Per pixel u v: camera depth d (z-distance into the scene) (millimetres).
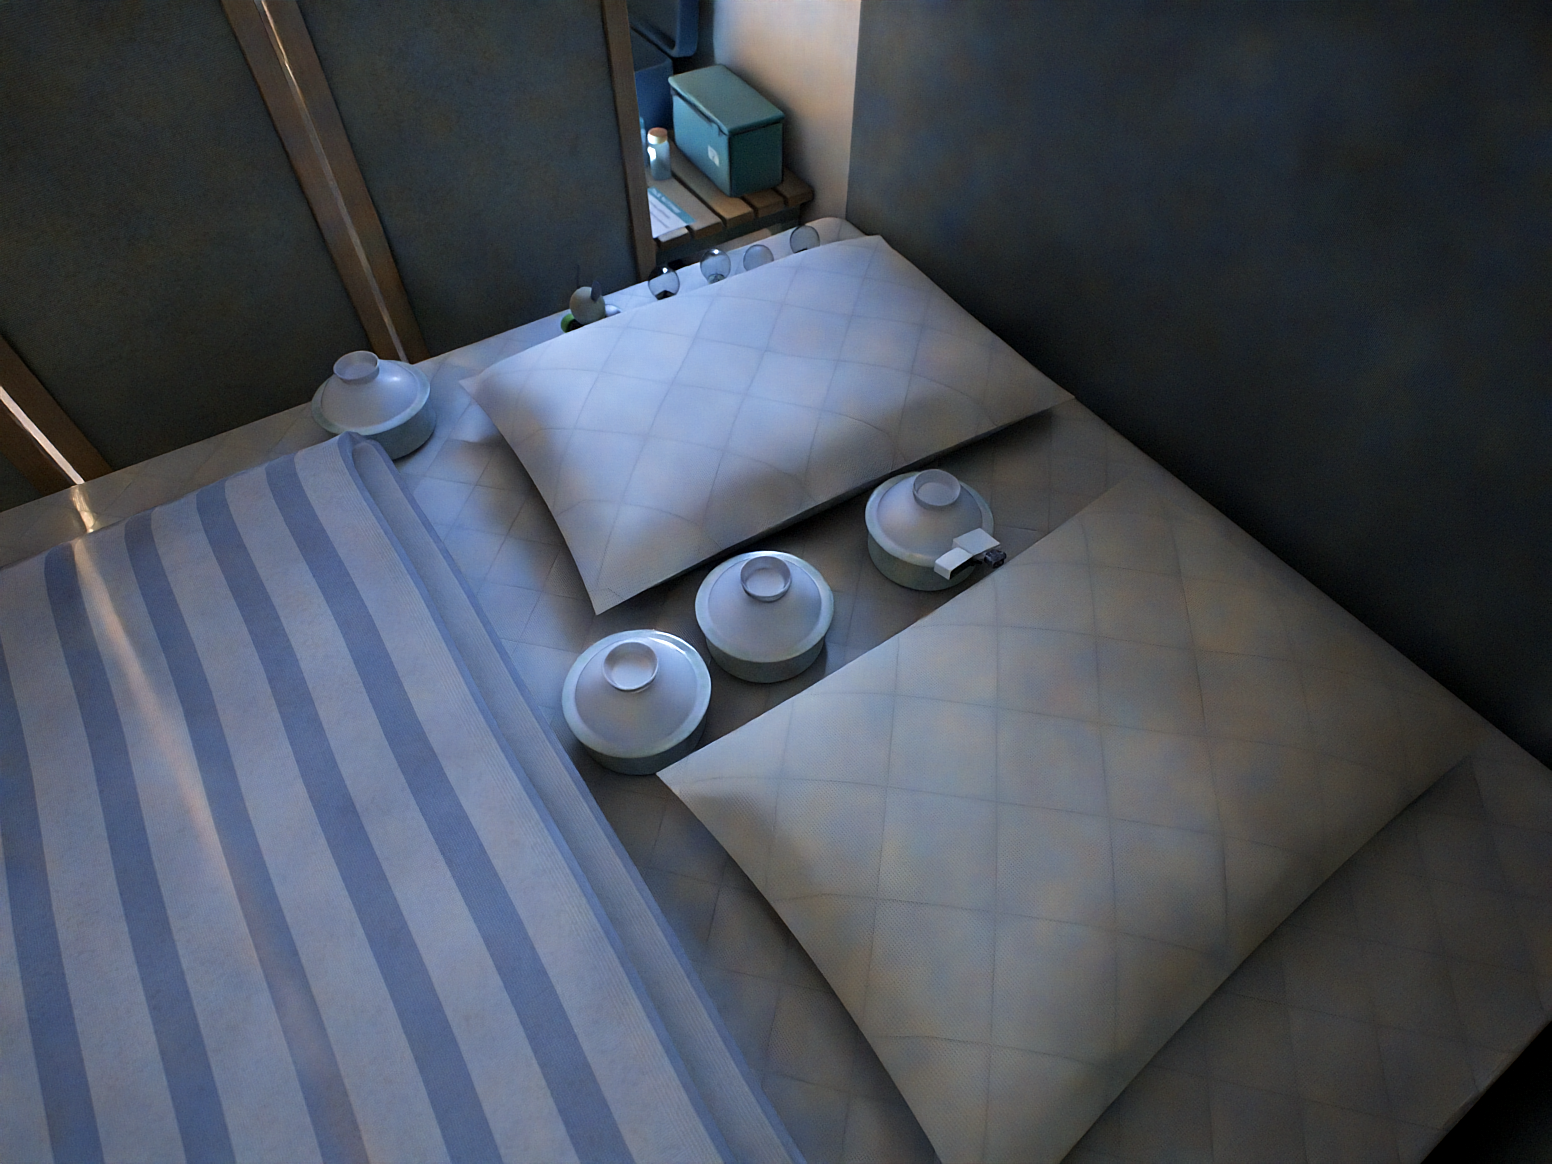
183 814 744
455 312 1409
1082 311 1151
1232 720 773
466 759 776
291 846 728
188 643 848
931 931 674
